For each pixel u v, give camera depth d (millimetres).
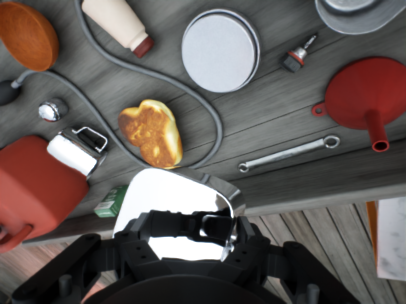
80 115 631
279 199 450
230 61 395
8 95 614
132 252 126
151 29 440
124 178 724
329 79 392
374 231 883
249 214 484
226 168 571
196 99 492
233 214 189
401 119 391
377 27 249
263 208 462
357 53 360
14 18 492
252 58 382
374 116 319
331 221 1621
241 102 464
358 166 412
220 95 470
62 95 611
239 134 506
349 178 403
